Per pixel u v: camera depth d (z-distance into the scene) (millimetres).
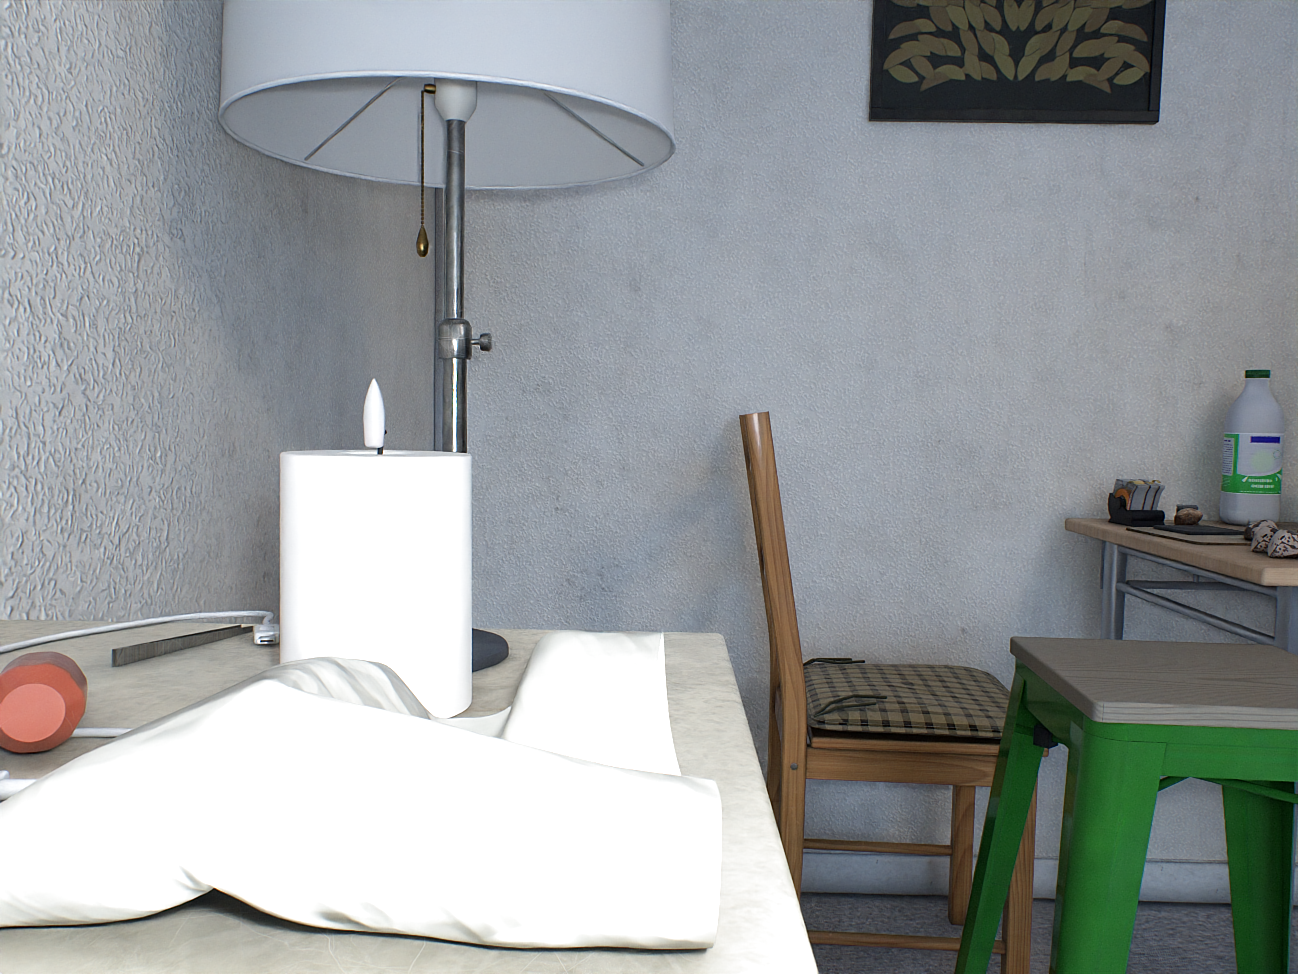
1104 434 2068
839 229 2046
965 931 1383
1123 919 1030
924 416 2070
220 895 266
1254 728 1026
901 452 2075
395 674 370
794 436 2075
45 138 760
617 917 220
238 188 1102
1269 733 1025
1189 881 2113
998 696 1770
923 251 2047
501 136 1183
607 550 2095
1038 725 1312
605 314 2063
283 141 1067
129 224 880
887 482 2079
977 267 2048
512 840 225
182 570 988
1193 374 2058
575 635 346
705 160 2040
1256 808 1353
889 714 1635
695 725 419
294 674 284
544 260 2057
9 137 719
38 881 231
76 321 803
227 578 1091
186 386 989
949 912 2008
